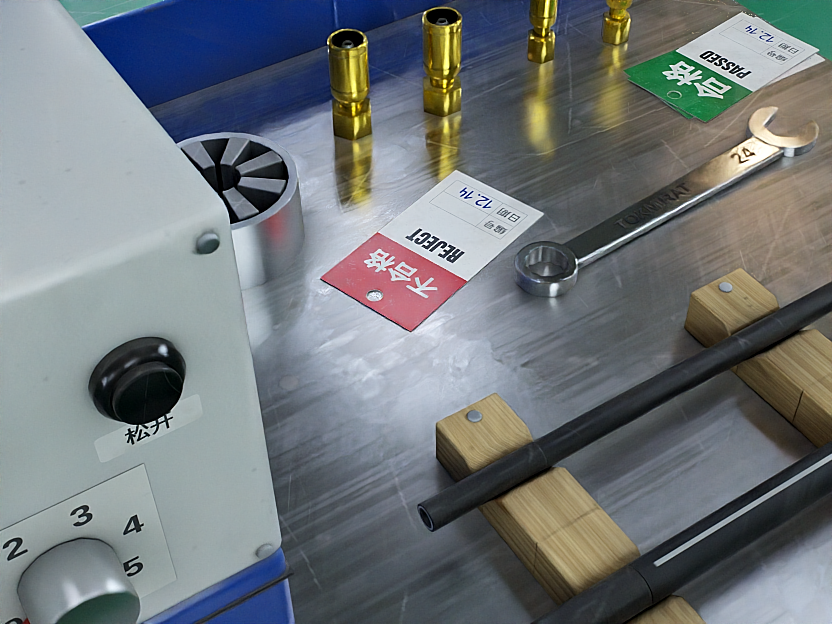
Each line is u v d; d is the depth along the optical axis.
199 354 0.372
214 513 0.427
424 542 0.614
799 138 0.836
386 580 0.598
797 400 0.652
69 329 0.337
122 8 2.350
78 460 0.371
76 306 0.333
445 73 0.848
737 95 0.885
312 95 0.895
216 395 0.389
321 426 0.669
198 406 0.386
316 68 0.920
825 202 0.801
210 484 0.416
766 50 0.927
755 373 0.675
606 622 0.541
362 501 0.632
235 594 0.467
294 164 0.756
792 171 0.824
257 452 0.419
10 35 0.406
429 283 0.748
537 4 0.886
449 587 0.595
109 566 0.389
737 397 0.680
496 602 0.588
